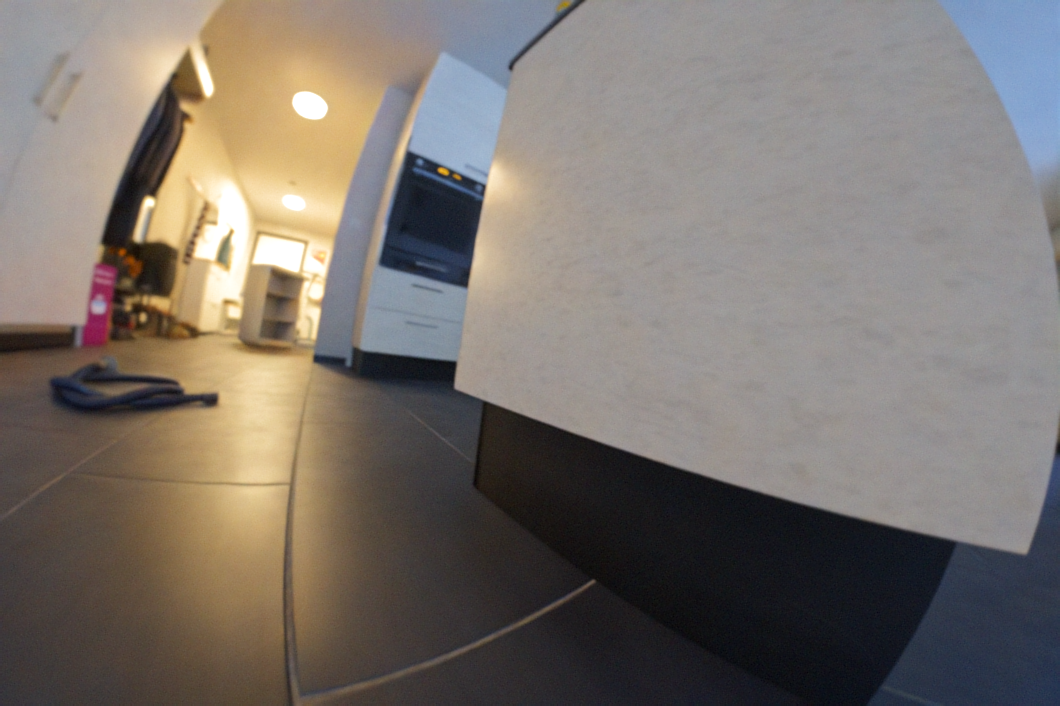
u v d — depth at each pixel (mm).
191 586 120
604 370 248
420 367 1725
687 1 178
